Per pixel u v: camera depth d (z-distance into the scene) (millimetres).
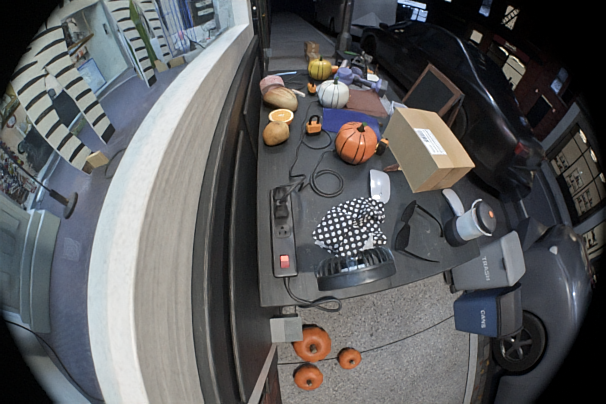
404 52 1816
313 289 353
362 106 627
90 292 71
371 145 415
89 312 63
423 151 384
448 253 374
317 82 728
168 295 117
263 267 374
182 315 128
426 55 1441
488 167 1123
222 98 284
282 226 381
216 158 233
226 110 286
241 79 354
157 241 117
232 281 263
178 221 152
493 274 607
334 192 450
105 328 61
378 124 589
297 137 545
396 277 358
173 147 145
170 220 139
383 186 440
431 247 385
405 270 364
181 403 69
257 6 1024
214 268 182
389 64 2308
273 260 350
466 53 916
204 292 157
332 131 552
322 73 676
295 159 497
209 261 175
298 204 441
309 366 794
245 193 410
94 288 73
